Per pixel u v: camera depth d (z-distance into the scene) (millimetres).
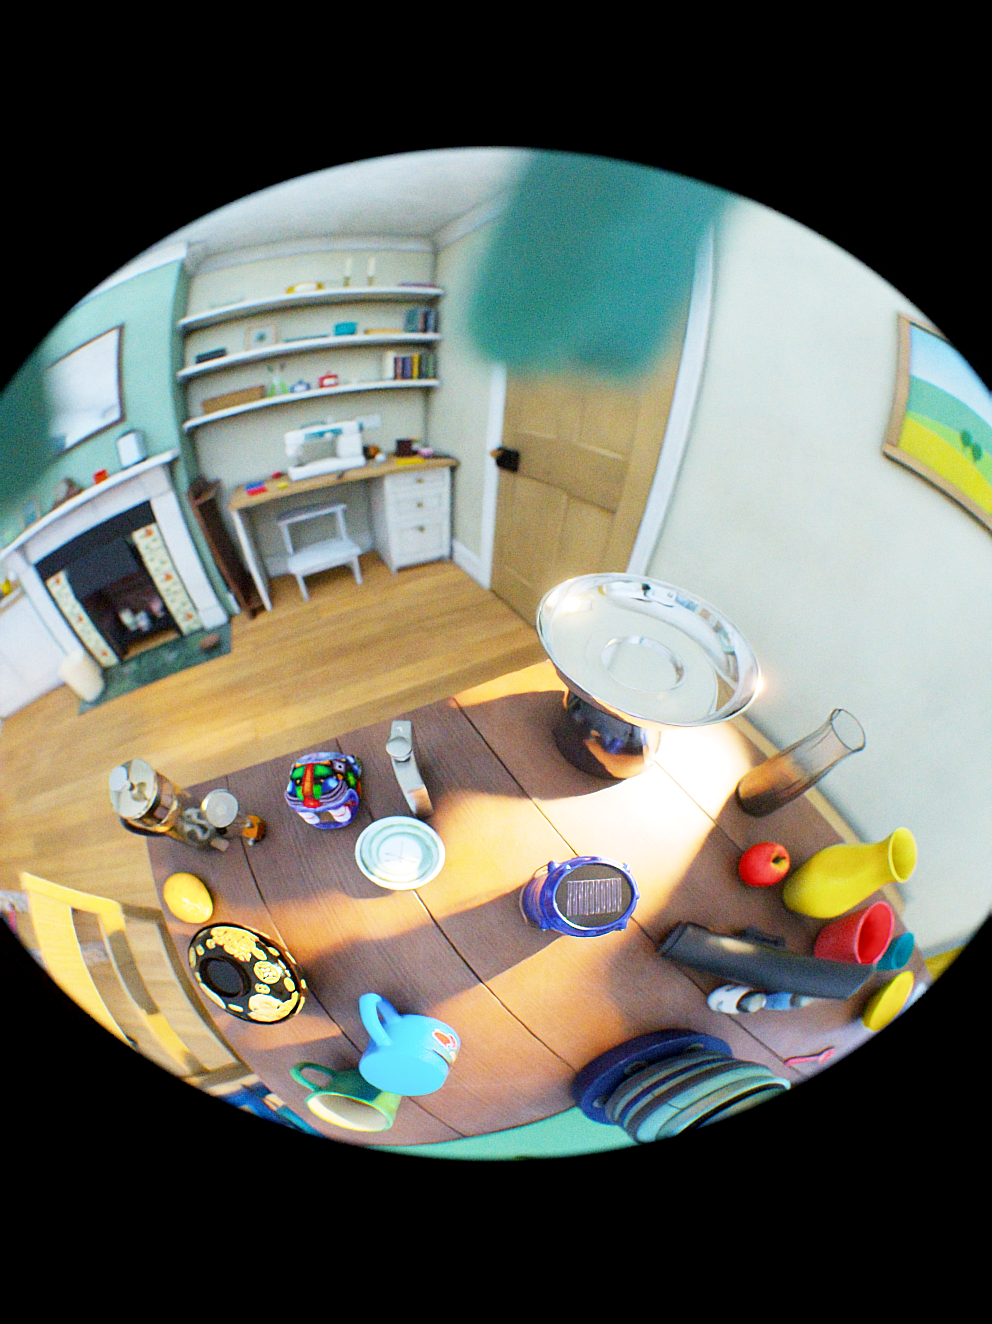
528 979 240
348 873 325
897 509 343
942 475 197
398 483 1696
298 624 1738
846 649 573
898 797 445
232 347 878
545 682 566
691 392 606
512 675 573
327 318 1017
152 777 227
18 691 845
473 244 665
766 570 709
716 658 385
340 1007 186
